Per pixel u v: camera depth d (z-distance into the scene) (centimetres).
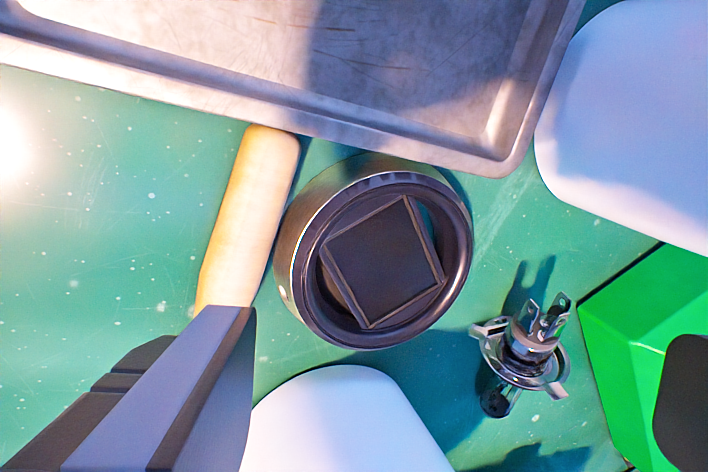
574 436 28.7
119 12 11.2
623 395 23.8
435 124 15.6
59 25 10.9
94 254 13.7
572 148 15.8
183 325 15.7
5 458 15.4
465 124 16.0
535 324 18.7
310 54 13.2
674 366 6.8
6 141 11.7
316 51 13.2
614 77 14.0
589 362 25.8
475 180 17.6
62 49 10.1
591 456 30.7
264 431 16.6
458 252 16.6
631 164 13.6
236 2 12.0
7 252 12.8
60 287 13.7
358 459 14.1
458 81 15.2
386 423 15.9
